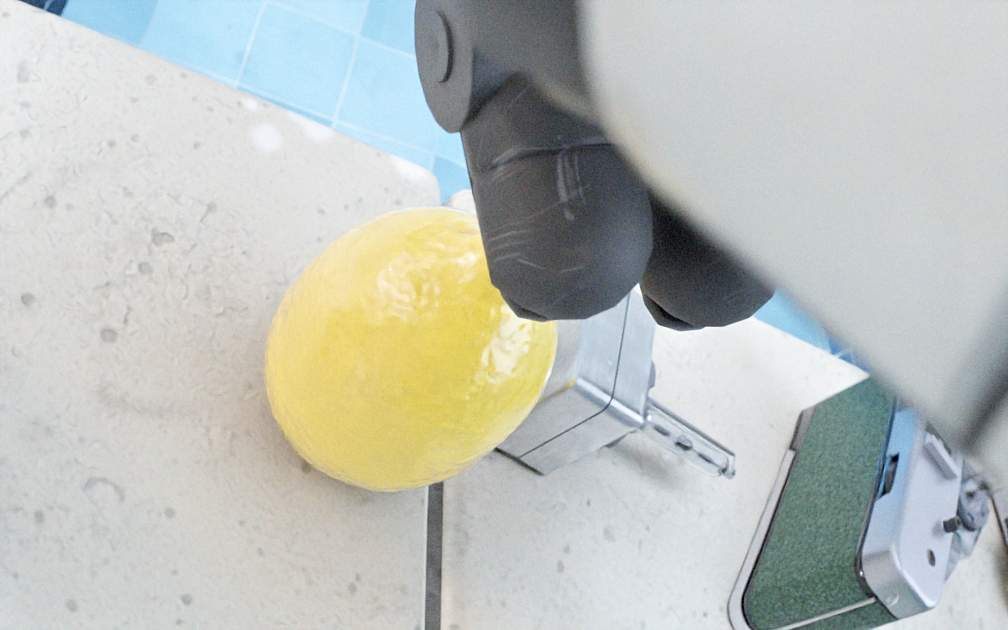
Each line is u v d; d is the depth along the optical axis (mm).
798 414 366
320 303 182
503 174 98
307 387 186
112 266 215
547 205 97
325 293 182
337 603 213
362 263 180
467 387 178
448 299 175
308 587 210
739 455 331
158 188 233
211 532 201
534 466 265
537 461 263
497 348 179
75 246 210
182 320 221
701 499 308
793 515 306
